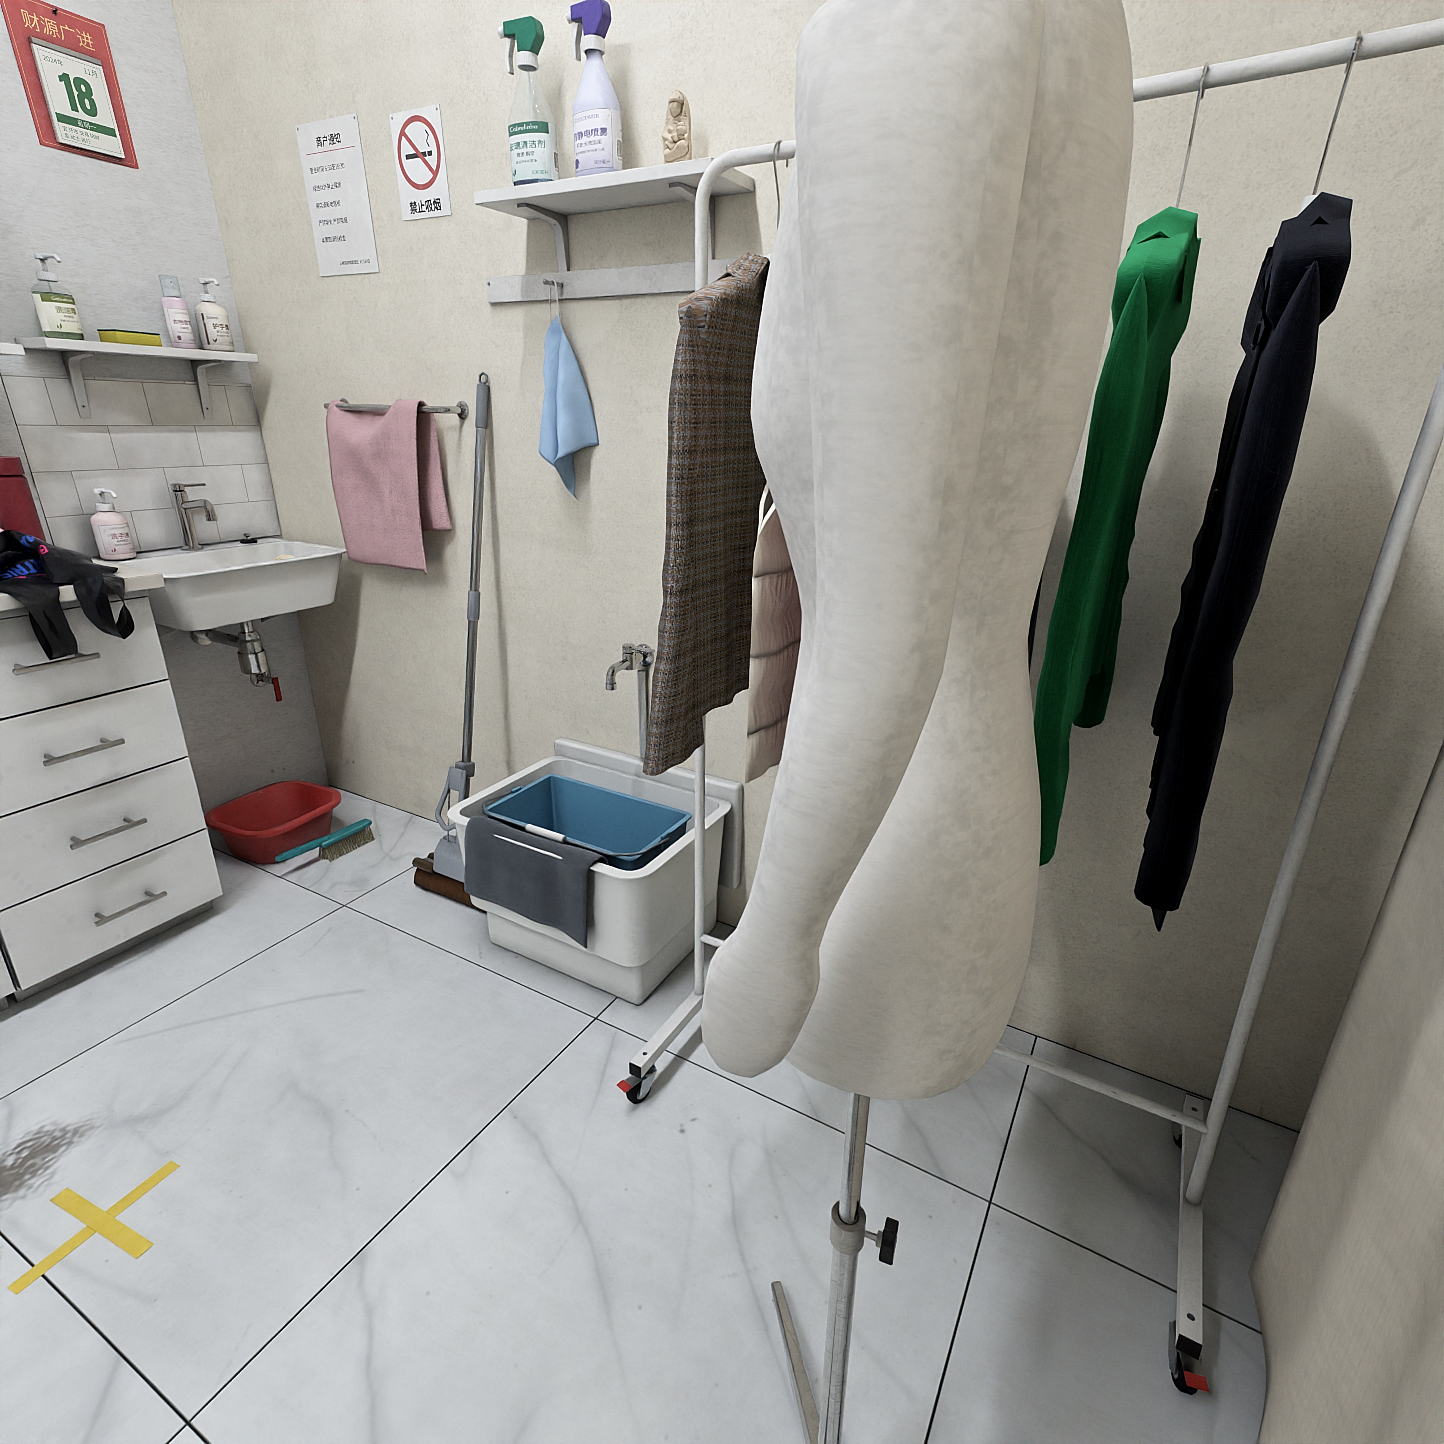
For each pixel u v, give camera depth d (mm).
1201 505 1239
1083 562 786
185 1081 1538
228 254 2146
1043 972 1610
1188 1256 1147
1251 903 1379
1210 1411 1063
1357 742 1236
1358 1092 951
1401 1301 746
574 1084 1528
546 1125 1442
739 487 1123
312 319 2067
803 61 333
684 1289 1184
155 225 2012
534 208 1544
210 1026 1669
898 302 320
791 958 479
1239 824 1350
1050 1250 1247
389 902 2076
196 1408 1055
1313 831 1301
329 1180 1344
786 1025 507
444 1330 1133
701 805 1464
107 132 1894
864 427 341
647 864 1577
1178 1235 1276
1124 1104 1505
